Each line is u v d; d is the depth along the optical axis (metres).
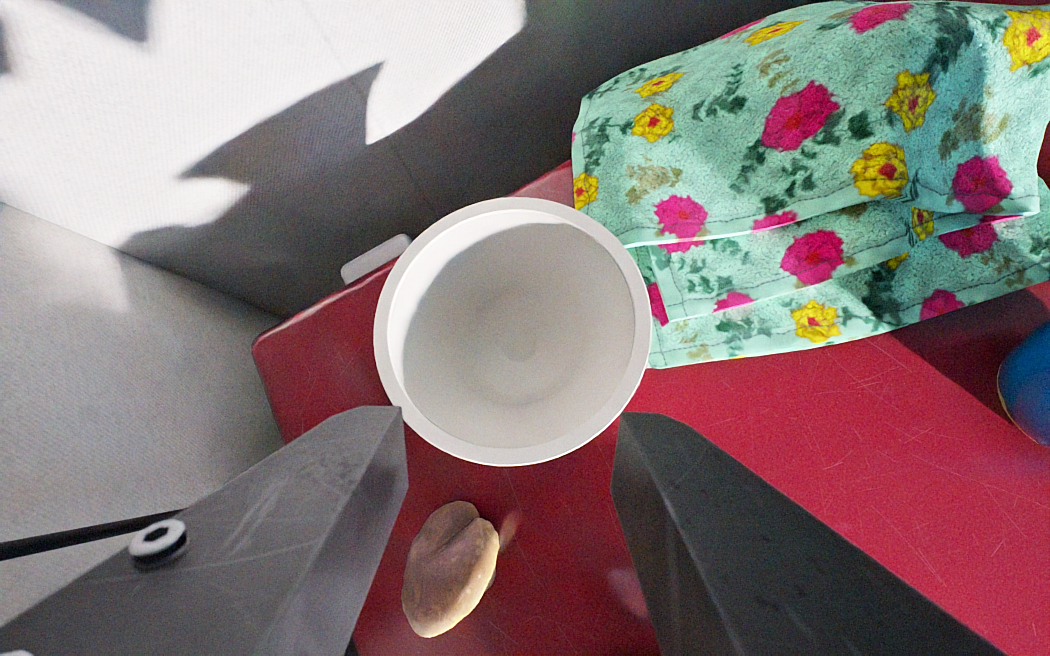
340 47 0.228
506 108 0.327
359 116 0.269
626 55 0.342
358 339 0.240
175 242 0.282
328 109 0.255
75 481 0.177
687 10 0.332
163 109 0.211
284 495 0.067
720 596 0.052
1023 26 0.166
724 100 0.210
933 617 0.051
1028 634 0.170
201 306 0.312
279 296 0.388
